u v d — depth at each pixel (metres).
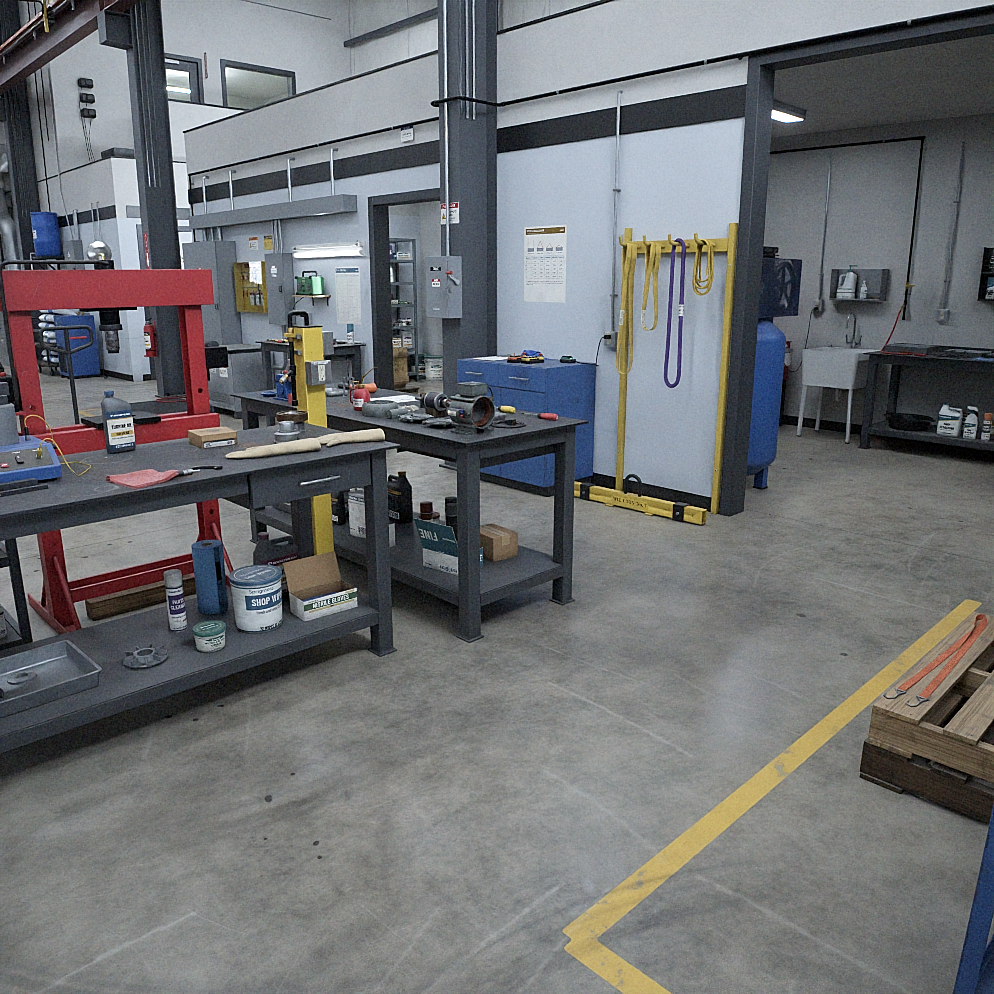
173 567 3.886
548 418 3.731
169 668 2.809
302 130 8.066
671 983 1.770
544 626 3.646
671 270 5.136
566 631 3.594
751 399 5.244
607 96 5.427
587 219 5.738
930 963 1.806
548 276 6.094
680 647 3.433
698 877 2.096
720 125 4.885
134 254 12.212
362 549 4.064
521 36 5.858
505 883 2.080
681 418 5.476
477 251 6.422
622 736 2.761
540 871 2.123
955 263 7.264
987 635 2.913
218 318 9.531
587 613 3.788
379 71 7.061
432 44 14.846
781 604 3.883
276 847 2.210
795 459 7.035
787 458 7.074
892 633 3.554
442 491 5.971
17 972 1.778
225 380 9.068
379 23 15.825
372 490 3.182
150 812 2.350
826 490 5.995
